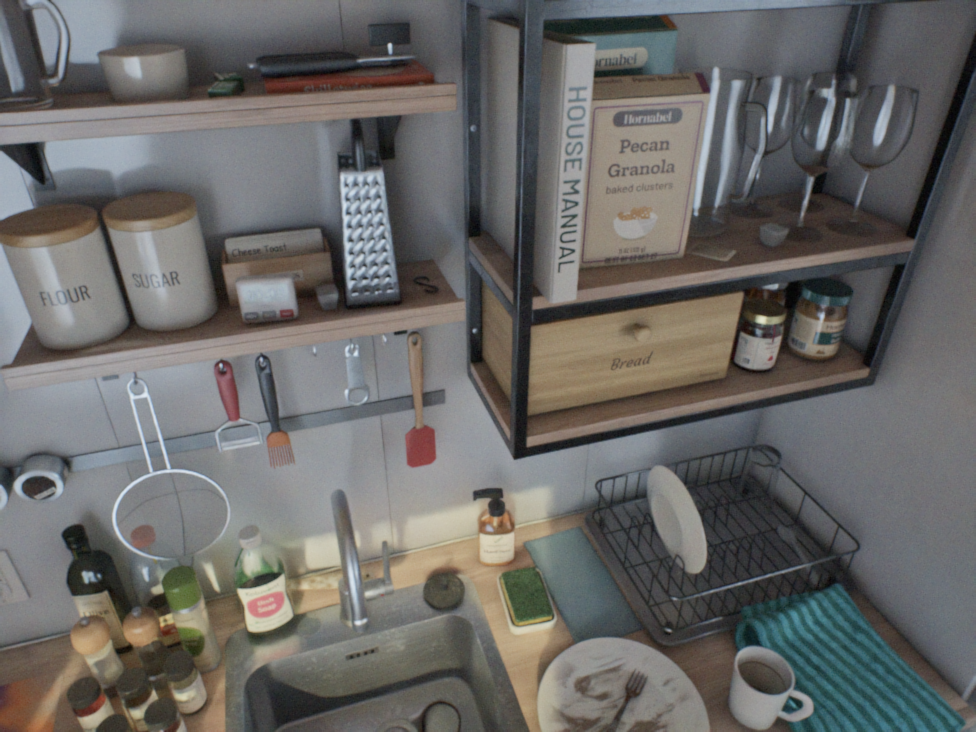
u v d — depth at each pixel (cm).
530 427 101.6
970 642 108.8
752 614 119.7
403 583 131.5
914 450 112.7
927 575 114.4
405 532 135.4
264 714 121.0
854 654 114.5
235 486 118.1
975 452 102.6
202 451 112.7
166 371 103.9
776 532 138.0
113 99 77.5
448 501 134.6
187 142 89.1
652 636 119.9
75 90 82.7
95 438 106.0
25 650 120.2
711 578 131.5
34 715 110.3
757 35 104.8
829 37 108.5
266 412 104.9
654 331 102.2
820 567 133.6
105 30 80.6
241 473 117.1
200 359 85.7
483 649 119.2
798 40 107.2
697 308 102.4
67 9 78.6
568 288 86.0
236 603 126.7
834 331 113.0
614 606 126.4
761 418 148.9
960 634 110.3
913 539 115.9
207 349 85.3
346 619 123.4
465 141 98.1
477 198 102.3
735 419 147.3
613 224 92.6
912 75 102.4
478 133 97.4
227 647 120.0
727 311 104.4
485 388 110.3
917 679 111.4
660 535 131.4
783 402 112.3
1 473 102.1
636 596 128.1
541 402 102.7
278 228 98.1
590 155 86.9
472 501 136.6
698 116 87.3
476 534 141.1
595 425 102.5
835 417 128.2
